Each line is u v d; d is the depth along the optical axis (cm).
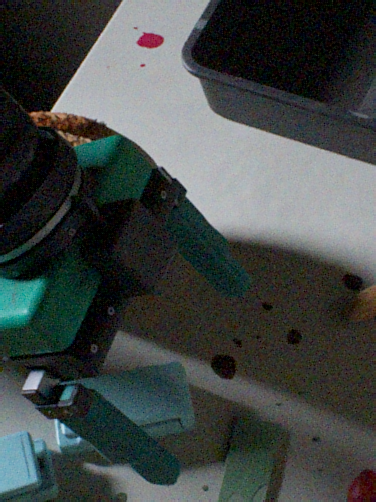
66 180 46.5
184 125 84.4
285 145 82.7
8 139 45.5
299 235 78.4
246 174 81.6
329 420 70.8
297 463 69.4
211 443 70.5
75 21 151.8
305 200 79.9
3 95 45.6
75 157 47.8
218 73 78.5
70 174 46.8
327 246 77.7
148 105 85.7
